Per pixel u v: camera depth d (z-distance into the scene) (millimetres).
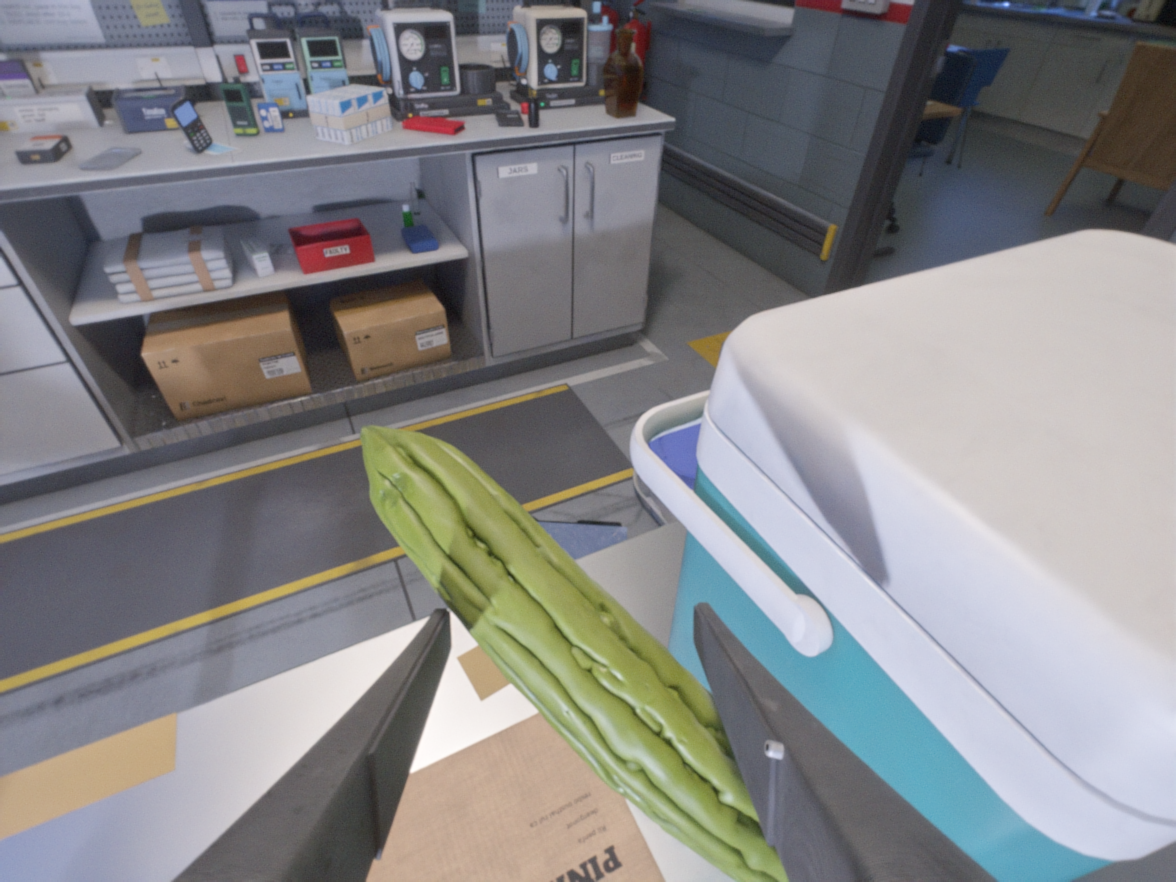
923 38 2158
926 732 249
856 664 277
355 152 1578
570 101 1990
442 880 403
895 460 236
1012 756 213
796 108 2719
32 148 1416
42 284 1528
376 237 2086
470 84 1860
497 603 153
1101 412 261
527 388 2319
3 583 1587
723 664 141
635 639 158
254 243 1844
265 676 1420
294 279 1832
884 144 2379
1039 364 289
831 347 295
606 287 2253
